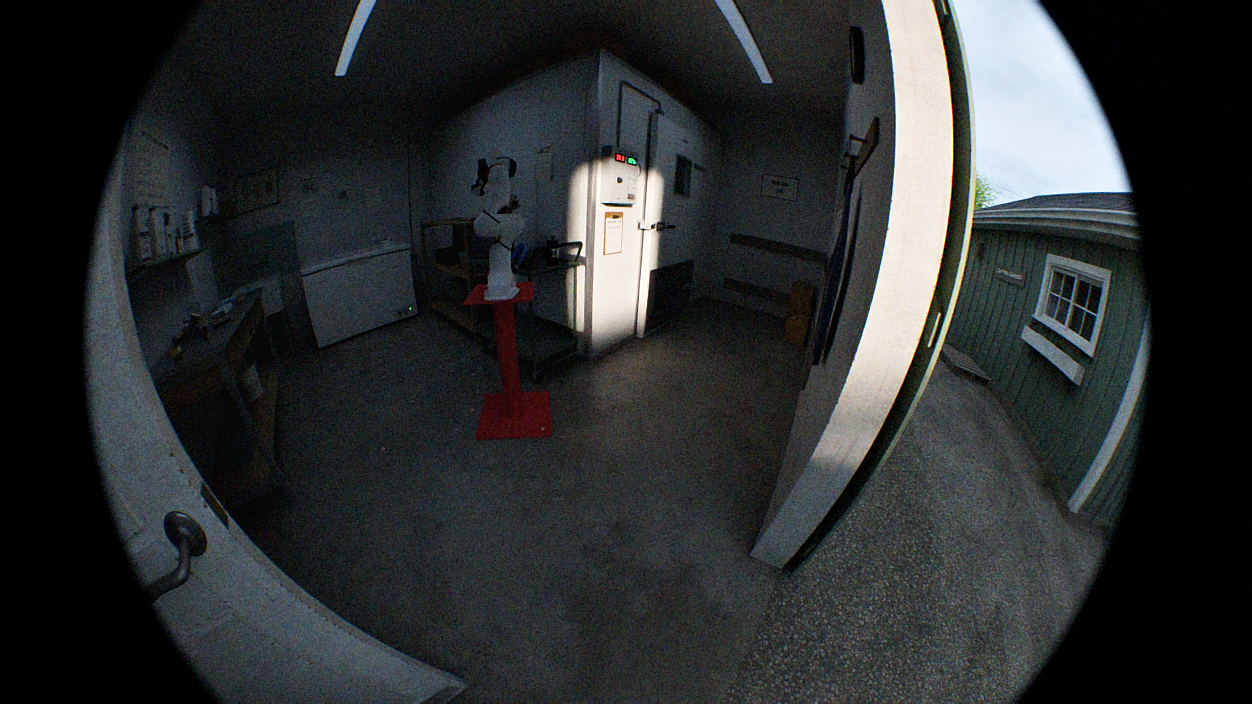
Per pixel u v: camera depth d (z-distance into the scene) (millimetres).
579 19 1481
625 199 2103
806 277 3503
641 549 1088
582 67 1623
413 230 3415
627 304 2709
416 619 656
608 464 1527
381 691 232
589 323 2334
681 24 1476
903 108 363
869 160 770
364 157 2488
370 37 1035
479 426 1680
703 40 1661
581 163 1906
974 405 1826
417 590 764
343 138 2156
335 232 2523
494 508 1205
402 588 748
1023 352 1414
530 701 492
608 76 1652
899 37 270
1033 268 1214
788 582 883
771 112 2964
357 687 185
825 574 874
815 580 861
